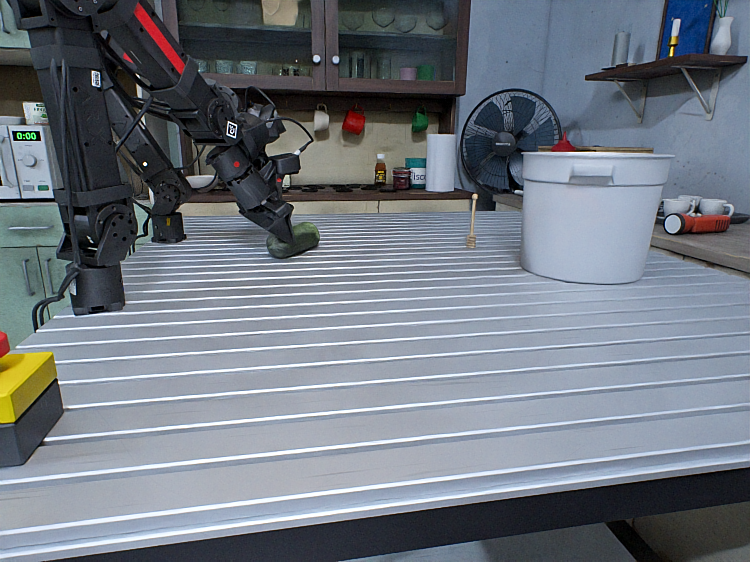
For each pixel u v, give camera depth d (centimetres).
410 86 199.0
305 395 42.4
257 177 83.1
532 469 33.4
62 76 52.7
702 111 152.1
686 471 35.6
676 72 156.6
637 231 74.2
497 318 61.6
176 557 30.7
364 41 205.7
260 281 76.1
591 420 39.2
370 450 36.0
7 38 161.4
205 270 82.1
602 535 108.0
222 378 45.2
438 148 201.3
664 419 40.6
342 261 89.6
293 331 57.0
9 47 162.4
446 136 199.7
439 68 227.8
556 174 74.0
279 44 212.3
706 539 103.8
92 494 30.4
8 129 171.1
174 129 215.3
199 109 71.2
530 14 230.8
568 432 37.4
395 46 215.9
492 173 218.6
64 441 36.3
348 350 51.5
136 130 96.5
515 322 60.0
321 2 184.5
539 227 78.9
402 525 33.4
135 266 84.2
